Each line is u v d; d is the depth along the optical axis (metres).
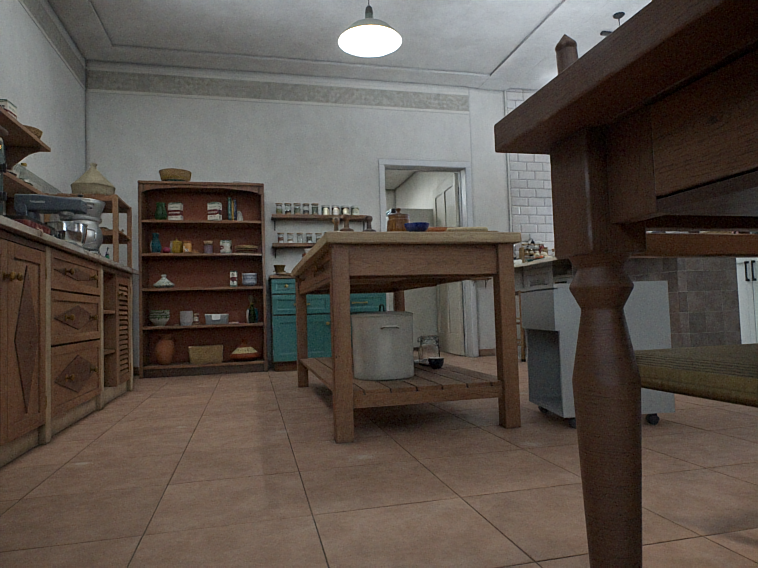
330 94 5.633
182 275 5.184
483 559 1.121
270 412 2.904
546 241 6.133
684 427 2.248
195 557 1.173
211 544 1.238
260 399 3.367
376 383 2.407
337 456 1.966
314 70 5.473
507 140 0.637
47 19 4.134
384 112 5.764
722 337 3.911
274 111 5.490
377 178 5.704
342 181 5.614
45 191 4.025
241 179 5.375
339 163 5.617
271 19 4.549
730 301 3.946
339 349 2.178
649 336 2.303
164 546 1.235
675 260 3.874
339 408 2.165
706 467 1.694
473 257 2.360
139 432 2.495
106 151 5.098
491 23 4.726
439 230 2.673
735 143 0.427
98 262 3.136
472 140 6.023
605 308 0.593
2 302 1.932
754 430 2.156
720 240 0.843
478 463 1.819
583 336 0.605
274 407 3.056
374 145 5.717
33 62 3.853
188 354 5.157
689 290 3.867
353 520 1.354
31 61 3.818
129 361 3.922
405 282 3.872
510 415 2.335
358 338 2.554
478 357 5.796
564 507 1.396
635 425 0.580
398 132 5.788
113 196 4.092
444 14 4.558
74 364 2.710
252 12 4.435
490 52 5.260
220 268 5.270
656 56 0.422
